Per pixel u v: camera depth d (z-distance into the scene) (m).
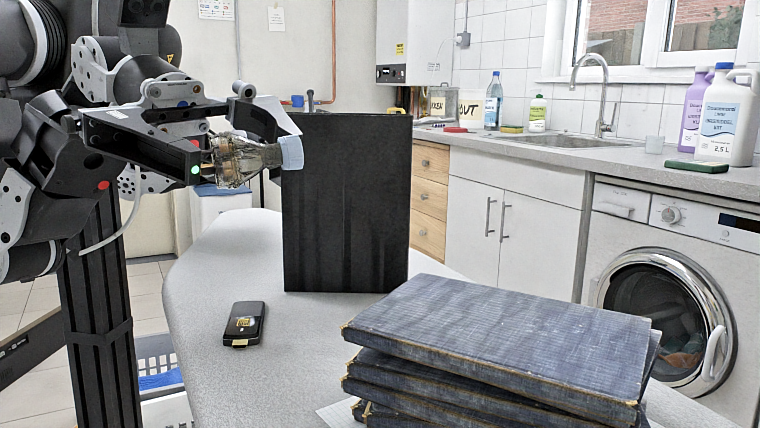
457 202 2.448
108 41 0.459
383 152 0.610
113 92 0.443
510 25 2.888
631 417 0.290
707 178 1.369
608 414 0.296
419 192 2.786
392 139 0.607
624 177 1.715
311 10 3.475
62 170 0.466
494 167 2.188
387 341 0.362
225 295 0.640
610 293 1.730
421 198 2.711
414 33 3.212
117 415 0.753
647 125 2.214
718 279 1.441
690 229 1.494
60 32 0.586
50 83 0.594
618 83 2.319
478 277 2.359
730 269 1.410
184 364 0.490
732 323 1.427
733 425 0.409
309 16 3.478
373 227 0.632
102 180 0.501
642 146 2.065
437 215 2.651
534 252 2.025
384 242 0.637
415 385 0.364
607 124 2.273
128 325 0.763
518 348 0.347
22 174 0.480
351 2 3.585
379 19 3.498
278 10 3.378
